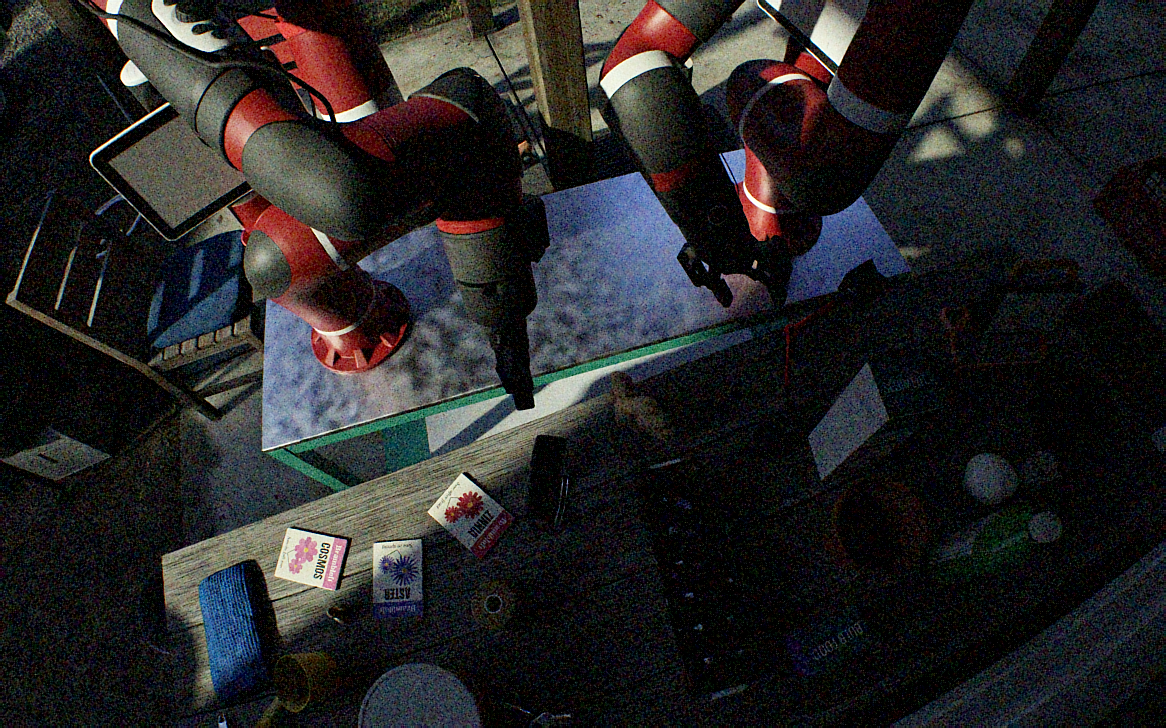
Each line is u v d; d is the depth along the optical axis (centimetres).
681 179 54.3
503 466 83.9
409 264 109.0
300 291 74.1
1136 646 46.4
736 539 76.3
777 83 69.7
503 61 272.6
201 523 171.7
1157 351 170.1
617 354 97.4
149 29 33.8
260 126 33.6
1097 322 178.0
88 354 160.1
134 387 182.3
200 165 59.5
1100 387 75.8
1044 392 80.5
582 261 105.6
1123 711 43.7
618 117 50.6
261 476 178.1
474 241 47.3
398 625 74.2
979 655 67.9
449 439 144.7
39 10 470.1
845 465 72.2
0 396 140.1
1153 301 180.5
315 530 81.2
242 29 37.1
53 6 178.4
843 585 71.9
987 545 57.2
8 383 142.2
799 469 79.9
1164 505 64.3
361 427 96.0
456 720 57.0
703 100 245.4
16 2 516.8
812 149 64.3
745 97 72.8
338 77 58.1
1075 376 78.2
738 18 277.7
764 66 72.1
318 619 75.0
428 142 38.4
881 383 57.8
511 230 48.2
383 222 37.9
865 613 69.9
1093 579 69.8
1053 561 69.5
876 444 64.8
